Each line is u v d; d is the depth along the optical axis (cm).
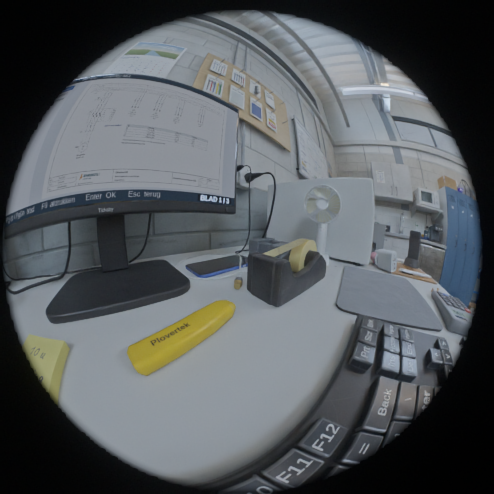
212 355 8.2
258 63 37.9
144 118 12.1
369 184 23.4
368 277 20.7
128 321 9.7
